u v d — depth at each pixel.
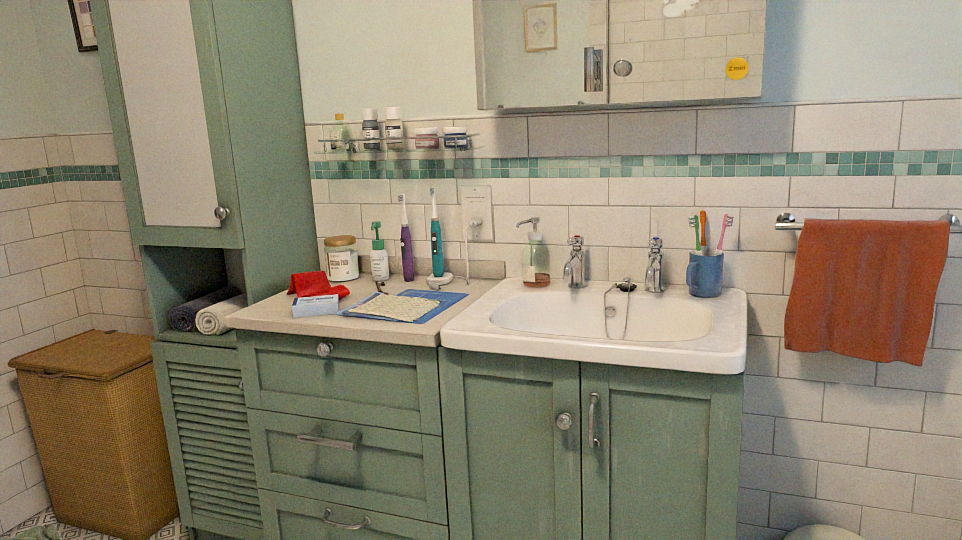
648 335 1.581
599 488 1.368
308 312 1.558
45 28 2.211
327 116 1.902
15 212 2.189
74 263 2.391
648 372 1.270
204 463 1.955
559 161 1.681
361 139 1.742
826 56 1.424
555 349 1.300
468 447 1.471
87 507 2.159
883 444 1.562
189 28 1.603
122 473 2.045
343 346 1.519
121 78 1.717
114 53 1.700
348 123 1.873
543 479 1.421
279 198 1.834
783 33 1.442
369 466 1.587
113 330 2.342
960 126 1.361
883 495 1.590
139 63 1.684
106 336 2.287
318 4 1.828
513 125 1.702
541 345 1.309
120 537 2.138
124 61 1.700
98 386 1.973
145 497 2.111
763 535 1.722
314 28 1.850
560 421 1.327
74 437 2.083
